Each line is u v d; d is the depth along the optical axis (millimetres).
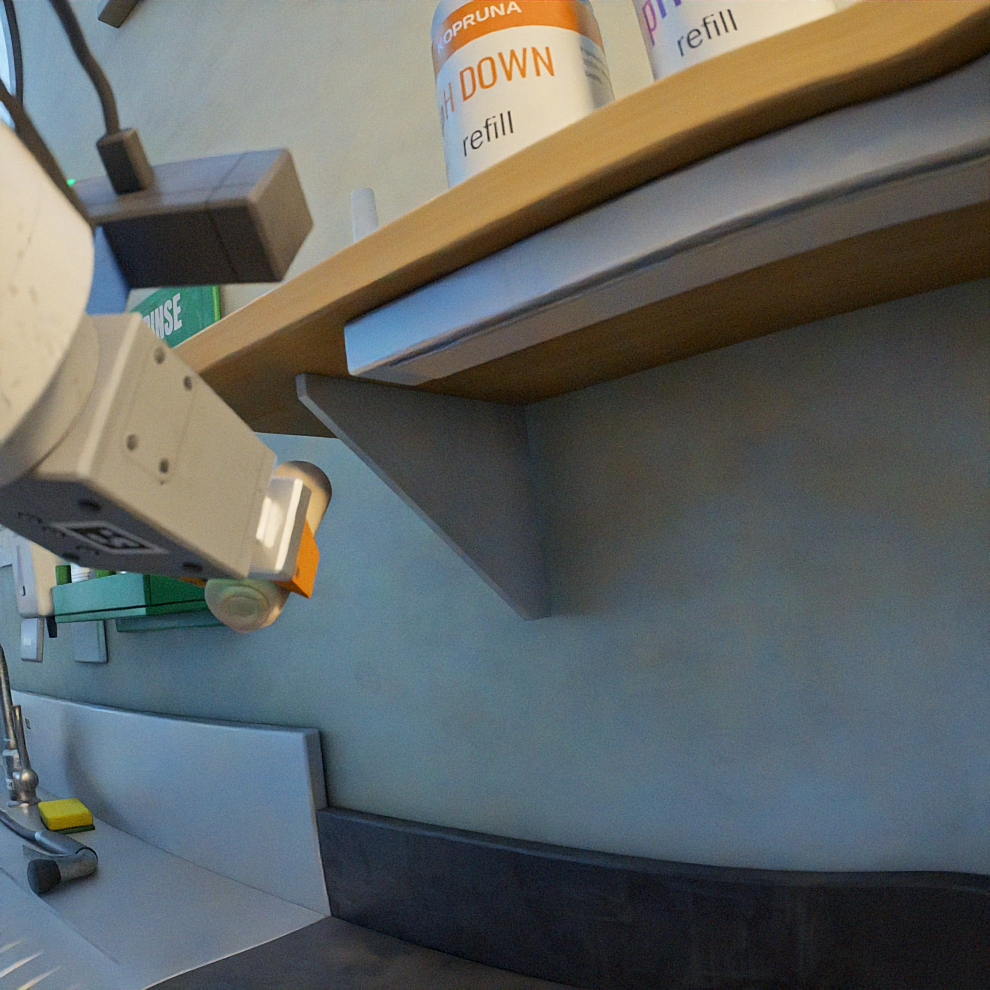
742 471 426
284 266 196
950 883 327
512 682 532
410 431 425
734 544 429
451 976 504
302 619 690
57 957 552
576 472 498
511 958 505
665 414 457
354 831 612
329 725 664
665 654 456
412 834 568
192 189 186
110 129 178
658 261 222
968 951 320
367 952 554
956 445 353
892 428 374
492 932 517
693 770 444
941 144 163
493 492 476
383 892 590
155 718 833
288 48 717
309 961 540
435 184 582
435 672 581
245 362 346
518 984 482
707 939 412
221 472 221
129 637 921
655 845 459
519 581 482
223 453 221
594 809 488
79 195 200
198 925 610
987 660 340
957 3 149
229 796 732
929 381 362
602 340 381
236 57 784
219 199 180
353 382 396
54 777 1091
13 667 1272
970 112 158
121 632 911
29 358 134
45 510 190
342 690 653
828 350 395
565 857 479
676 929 425
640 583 467
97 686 994
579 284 235
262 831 696
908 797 362
